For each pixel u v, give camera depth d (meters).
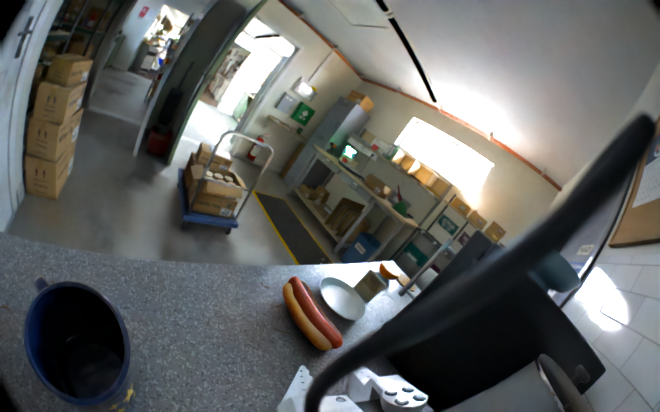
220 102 5.550
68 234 0.578
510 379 0.130
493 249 0.258
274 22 2.203
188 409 0.110
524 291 0.219
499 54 1.023
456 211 2.335
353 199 3.463
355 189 2.658
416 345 0.295
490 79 1.369
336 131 3.283
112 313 0.079
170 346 0.151
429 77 2.130
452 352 0.260
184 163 2.119
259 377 0.190
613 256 0.286
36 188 0.400
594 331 0.214
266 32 3.789
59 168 0.548
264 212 2.490
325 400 0.075
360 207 3.177
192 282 0.236
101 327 0.086
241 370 0.184
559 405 0.060
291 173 3.734
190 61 1.933
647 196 0.170
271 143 3.576
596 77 0.444
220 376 0.162
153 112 2.010
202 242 1.455
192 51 1.859
